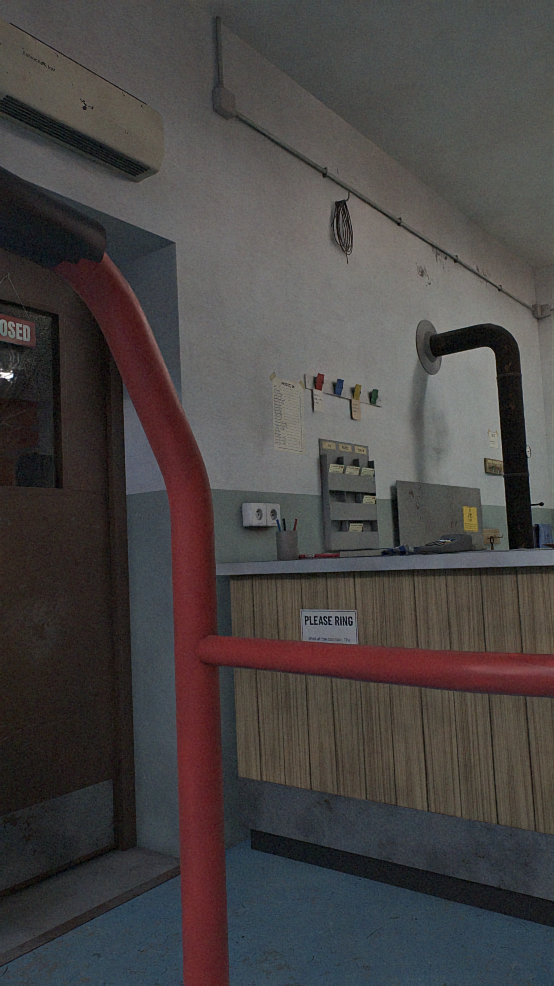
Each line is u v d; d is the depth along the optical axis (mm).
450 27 2977
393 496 3639
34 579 2400
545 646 1924
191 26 2749
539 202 4539
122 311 384
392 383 3730
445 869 2064
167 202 2568
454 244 4494
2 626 2298
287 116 3195
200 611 409
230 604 2643
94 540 2600
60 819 2399
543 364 5562
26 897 2238
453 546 2184
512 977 1706
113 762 2583
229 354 2757
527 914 1957
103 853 2544
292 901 2126
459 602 2069
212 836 401
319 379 3176
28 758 2329
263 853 2476
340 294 3412
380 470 3561
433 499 3911
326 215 3375
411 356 3920
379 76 3260
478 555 1989
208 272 2705
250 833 2522
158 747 2549
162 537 2573
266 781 2455
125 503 2685
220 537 2632
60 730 2428
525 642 1955
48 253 356
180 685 408
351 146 3609
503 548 4691
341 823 2271
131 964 1838
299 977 1746
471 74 3278
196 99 2736
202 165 2730
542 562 1886
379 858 2189
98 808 2517
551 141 3857
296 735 2386
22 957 1897
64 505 2515
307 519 3056
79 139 2195
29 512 2407
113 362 2699
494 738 1998
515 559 1928
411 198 4082
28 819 2310
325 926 1976
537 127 3721
